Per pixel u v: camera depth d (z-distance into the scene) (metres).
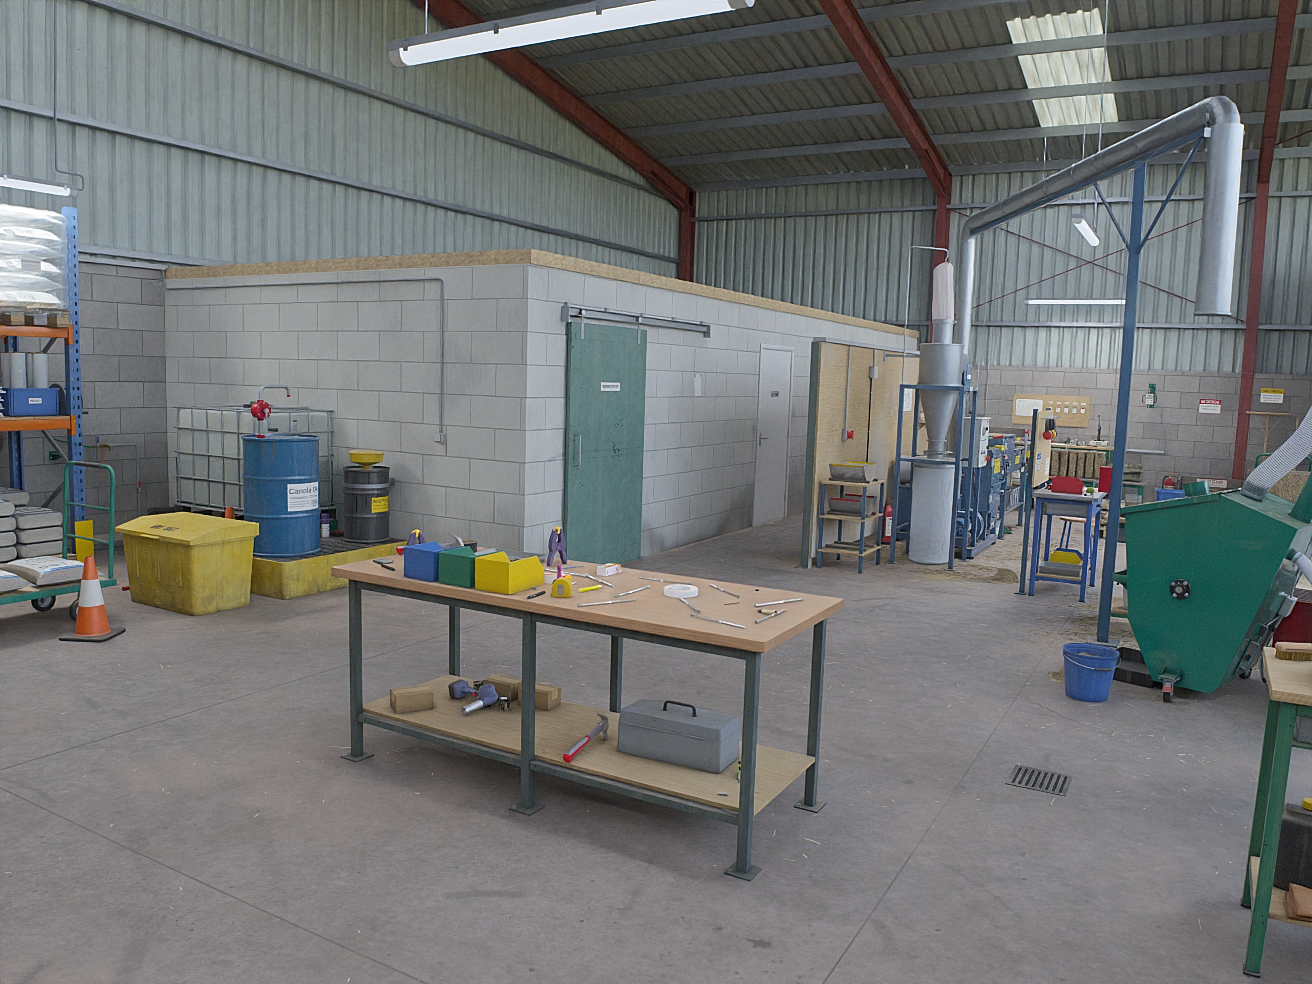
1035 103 14.072
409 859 3.406
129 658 5.579
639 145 17.139
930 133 15.537
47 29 8.679
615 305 8.525
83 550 7.890
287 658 5.710
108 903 3.022
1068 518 8.861
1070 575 8.016
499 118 14.241
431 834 3.600
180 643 5.924
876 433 10.387
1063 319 16.078
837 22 11.728
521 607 3.686
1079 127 14.496
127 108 9.430
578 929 3.009
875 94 14.474
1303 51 11.707
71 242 7.624
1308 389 14.174
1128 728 4.955
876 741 4.697
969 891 3.302
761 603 3.756
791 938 2.994
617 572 4.252
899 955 2.914
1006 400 16.324
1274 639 5.752
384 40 12.210
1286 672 2.891
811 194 17.958
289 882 3.213
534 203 15.167
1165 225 15.173
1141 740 4.786
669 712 3.871
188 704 4.865
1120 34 11.910
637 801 3.950
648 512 9.341
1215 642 5.271
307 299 8.624
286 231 11.190
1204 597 5.300
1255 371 14.749
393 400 8.223
